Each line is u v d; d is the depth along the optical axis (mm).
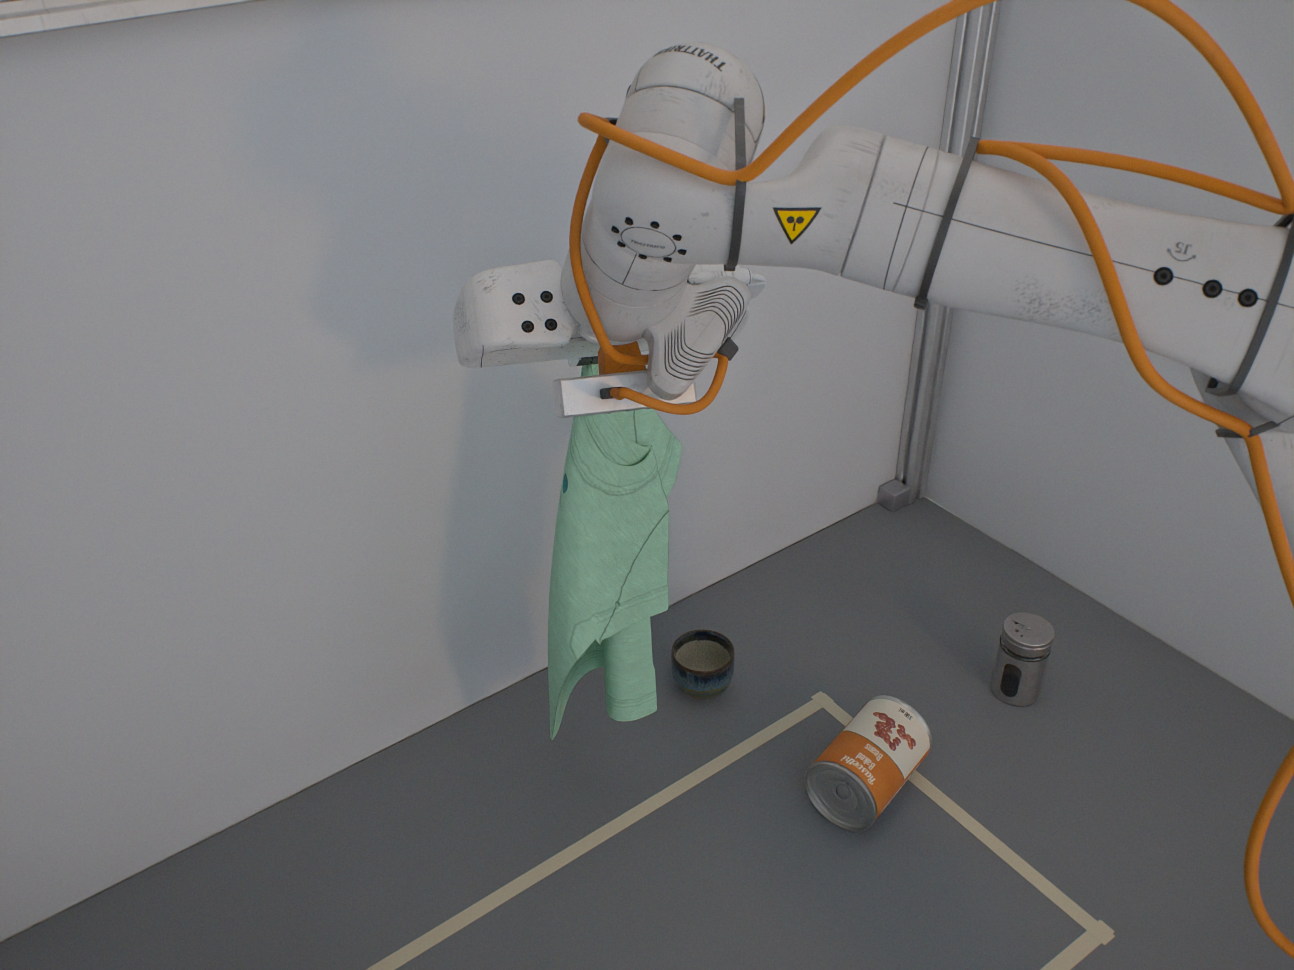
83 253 785
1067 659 1268
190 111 785
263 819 1102
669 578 1324
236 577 974
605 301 688
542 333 742
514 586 1178
